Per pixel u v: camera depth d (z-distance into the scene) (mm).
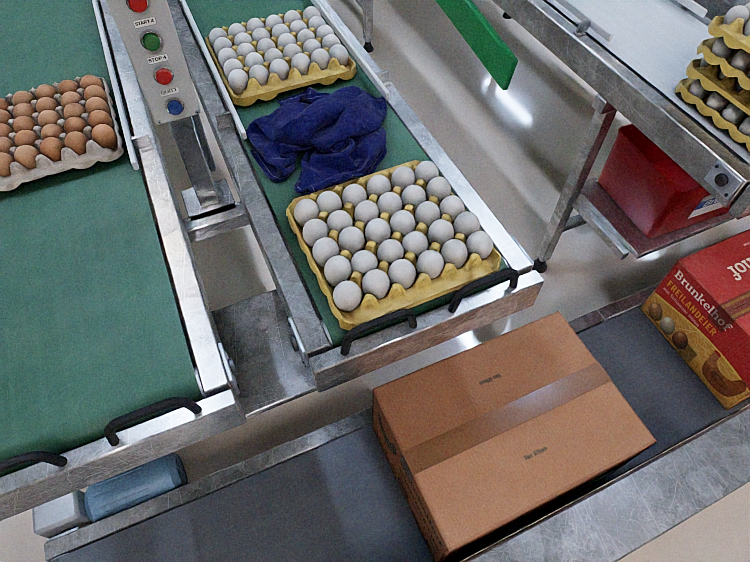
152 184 1008
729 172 1047
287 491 1174
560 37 1369
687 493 978
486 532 920
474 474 976
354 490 1176
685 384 1328
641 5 1420
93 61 1246
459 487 962
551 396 1066
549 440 1014
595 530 941
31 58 1256
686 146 1128
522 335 1148
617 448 1004
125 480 1185
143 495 1178
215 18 1361
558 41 1381
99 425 735
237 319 1329
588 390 1073
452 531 919
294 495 1169
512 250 919
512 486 963
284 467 1204
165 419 741
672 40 1318
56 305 843
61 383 765
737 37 1016
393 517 1143
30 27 1340
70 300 849
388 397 1064
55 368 779
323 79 1166
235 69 1121
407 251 852
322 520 1139
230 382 783
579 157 1491
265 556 1096
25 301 847
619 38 1319
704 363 1304
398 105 1154
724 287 1226
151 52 747
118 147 1028
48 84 1193
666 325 1385
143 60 751
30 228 939
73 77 1208
